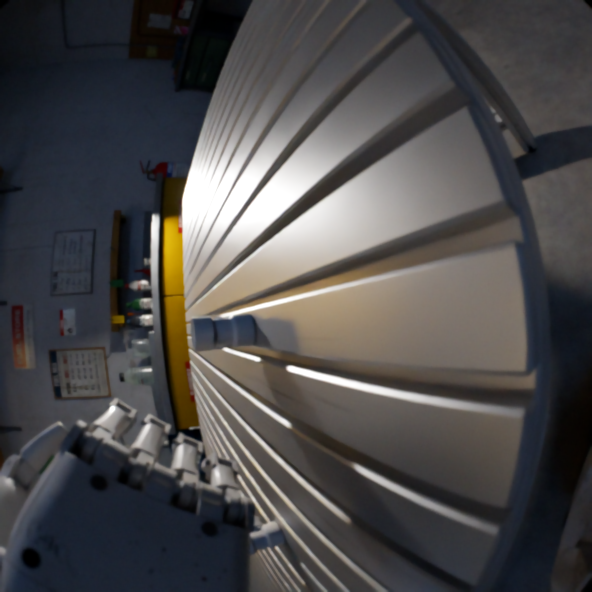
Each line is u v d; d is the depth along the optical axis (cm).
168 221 119.6
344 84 8.8
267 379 17.8
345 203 9.6
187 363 116.4
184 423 111.0
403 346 7.5
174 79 161.1
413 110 6.2
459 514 5.2
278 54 14.0
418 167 6.5
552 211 45.4
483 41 44.8
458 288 5.8
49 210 122.5
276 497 18.5
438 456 6.1
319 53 9.9
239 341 18.9
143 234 152.8
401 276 7.5
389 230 7.8
